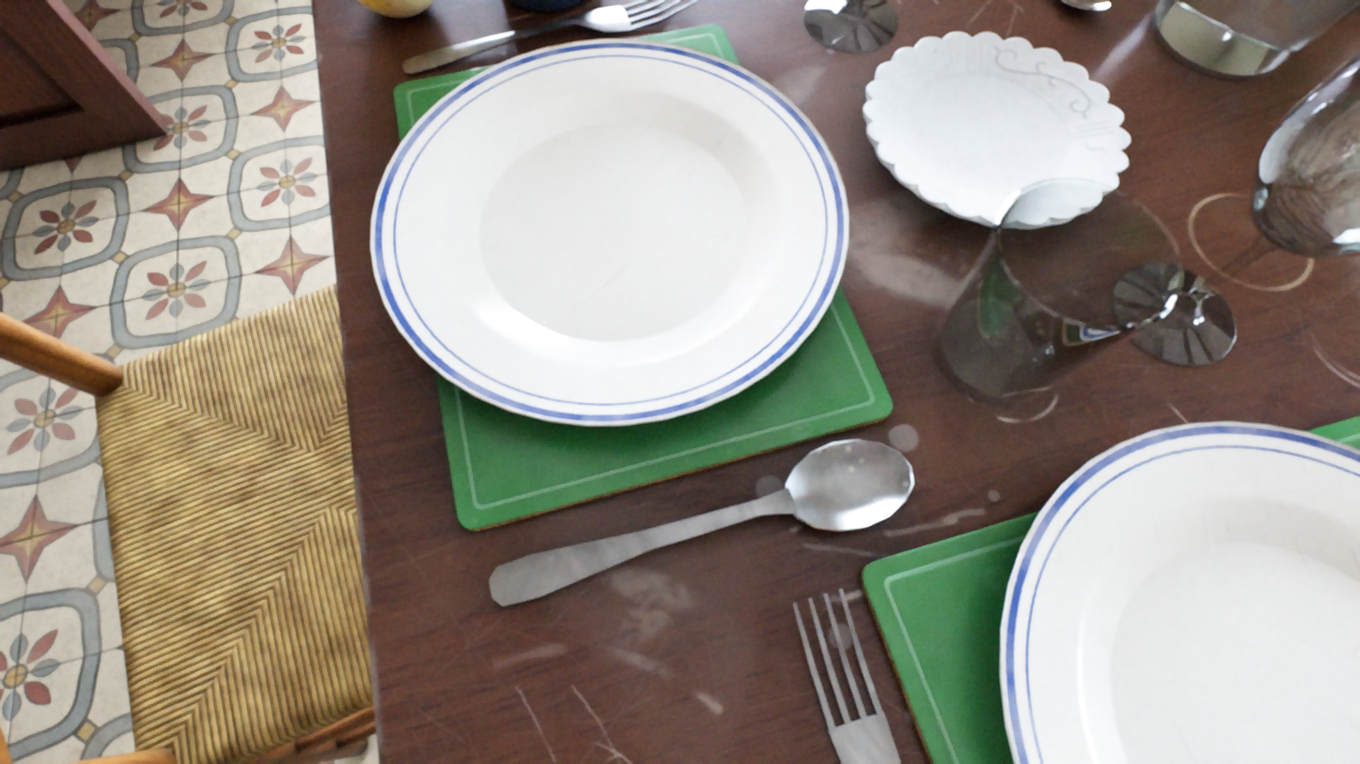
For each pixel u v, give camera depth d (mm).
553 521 326
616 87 418
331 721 584
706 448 336
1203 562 310
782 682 297
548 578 310
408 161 385
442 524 325
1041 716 270
